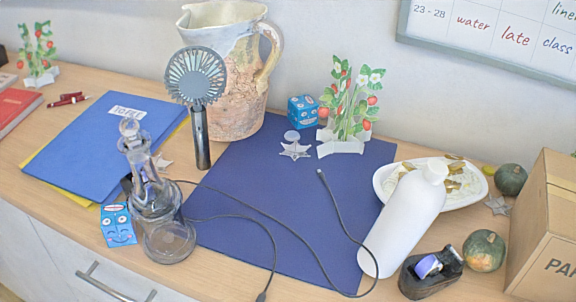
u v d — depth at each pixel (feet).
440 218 2.160
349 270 1.851
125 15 2.940
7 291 4.396
